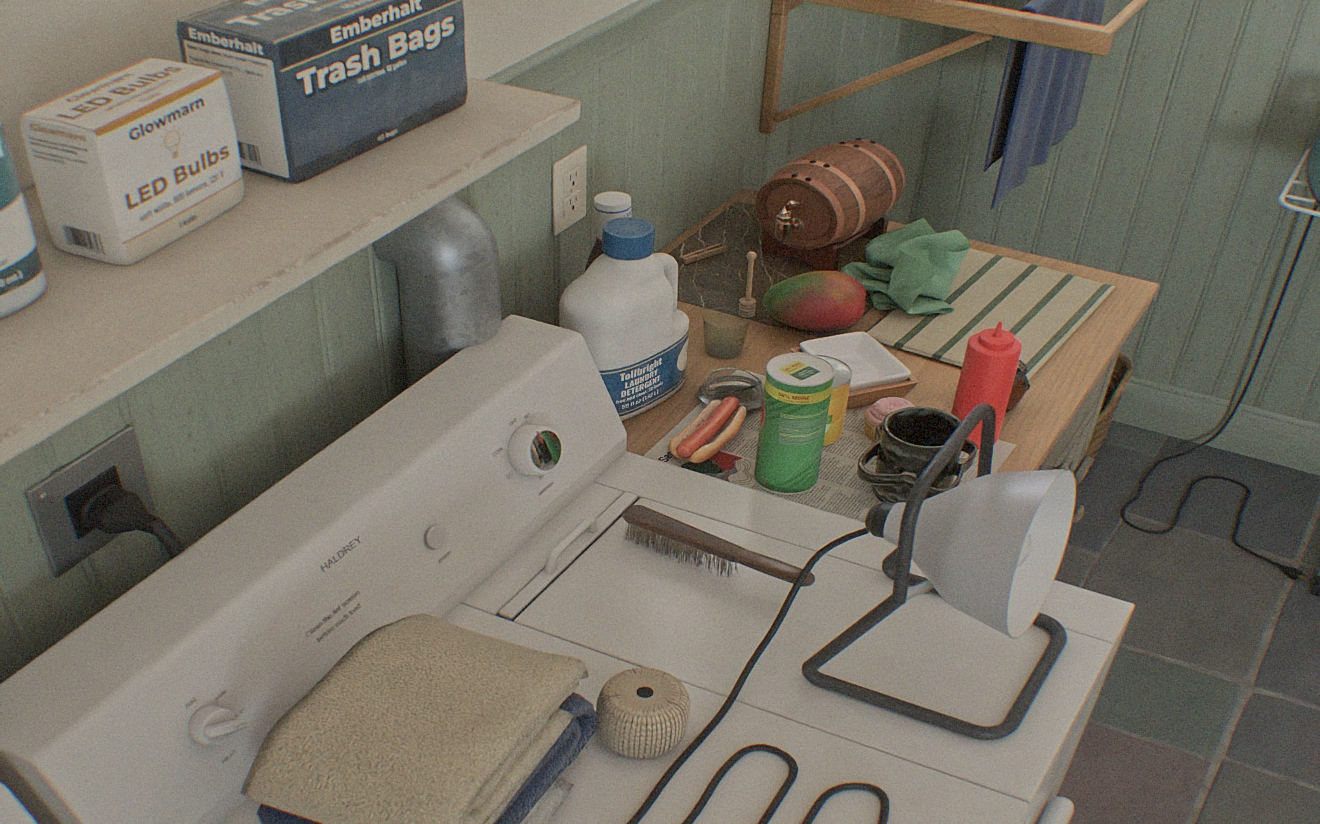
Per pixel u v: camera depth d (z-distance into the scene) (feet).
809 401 5.116
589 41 5.620
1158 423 10.455
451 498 4.724
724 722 4.414
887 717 4.445
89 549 4.304
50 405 2.831
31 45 3.450
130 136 3.125
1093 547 9.435
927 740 4.372
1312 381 9.740
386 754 3.620
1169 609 8.965
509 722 3.752
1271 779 7.851
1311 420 9.916
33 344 3.007
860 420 5.828
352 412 5.259
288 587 4.195
